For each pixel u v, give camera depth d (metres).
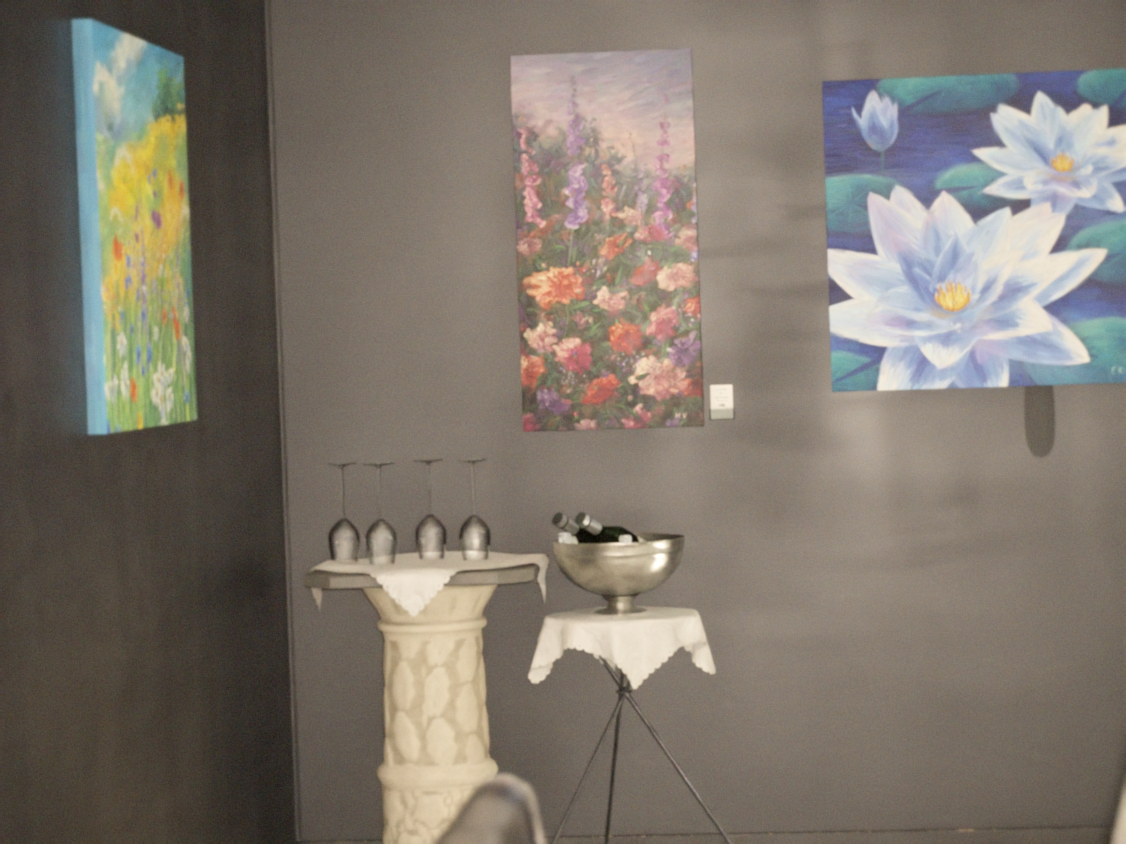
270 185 7.330
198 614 6.339
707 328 7.255
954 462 7.210
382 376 7.335
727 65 7.228
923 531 7.223
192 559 6.296
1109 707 7.195
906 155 7.156
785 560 7.257
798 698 7.266
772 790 7.280
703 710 7.289
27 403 5.034
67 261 5.331
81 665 5.339
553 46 7.266
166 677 6.016
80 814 5.299
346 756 7.378
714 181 7.241
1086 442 7.178
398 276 7.323
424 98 7.301
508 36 7.276
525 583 7.320
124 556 5.691
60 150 5.307
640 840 7.302
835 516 7.242
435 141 7.302
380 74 7.309
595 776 7.320
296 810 7.394
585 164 7.230
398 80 7.306
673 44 7.238
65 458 5.273
